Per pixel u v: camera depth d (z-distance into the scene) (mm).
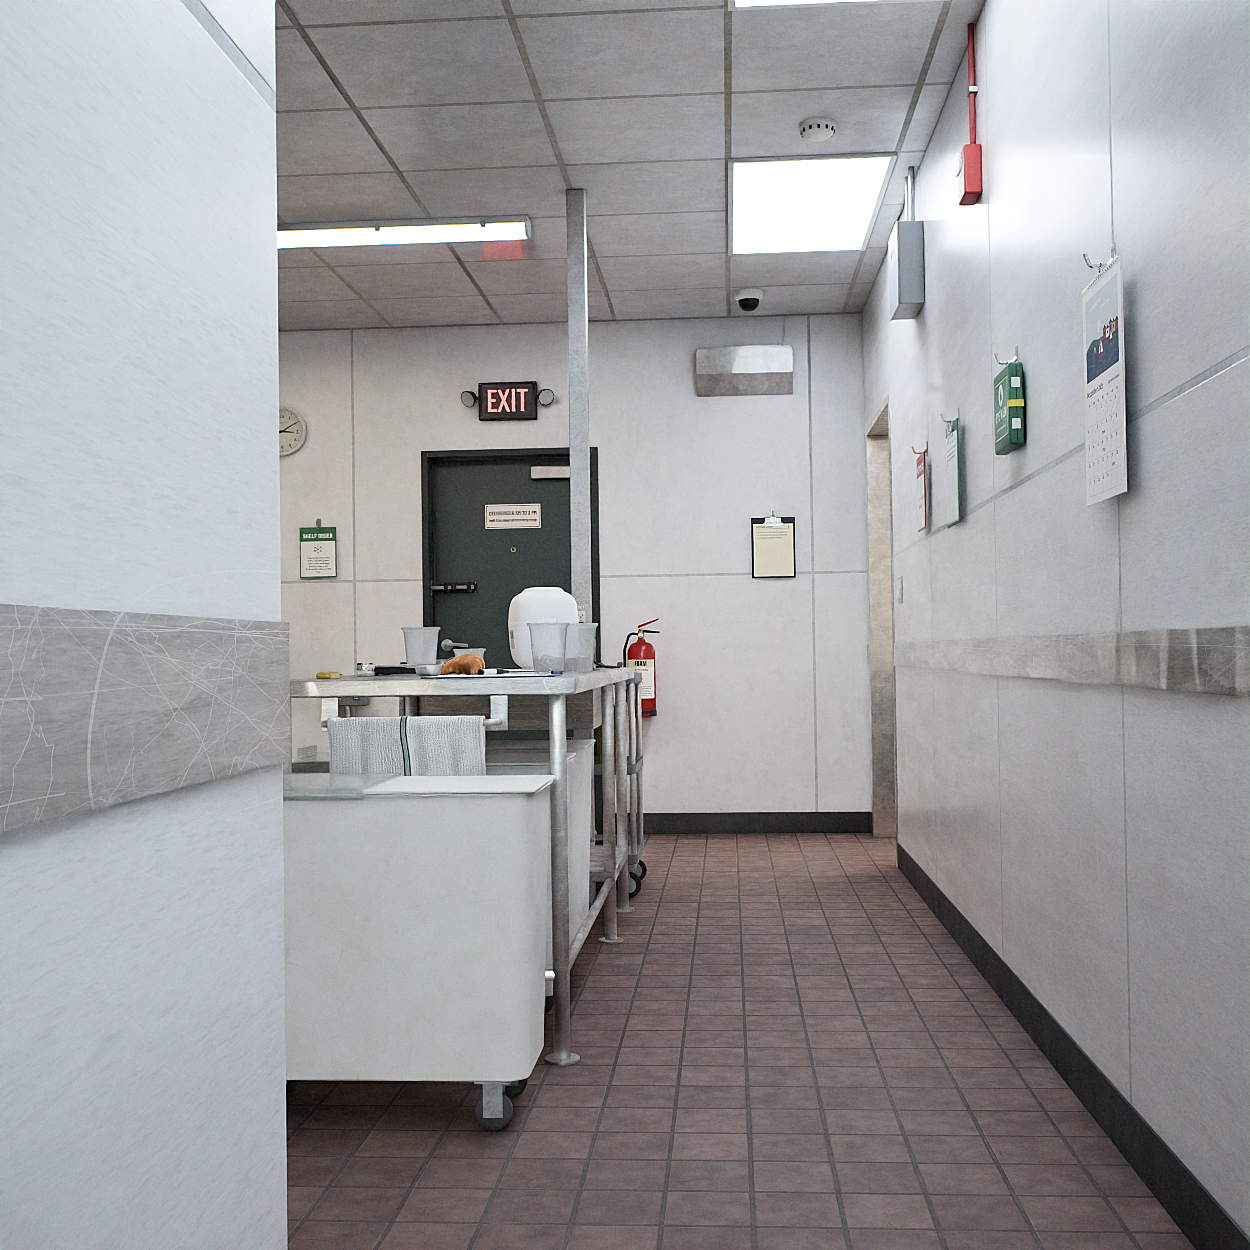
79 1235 700
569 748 4063
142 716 771
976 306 4067
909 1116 2890
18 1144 642
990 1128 2811
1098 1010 2829
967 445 4255
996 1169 2589
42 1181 664
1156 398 2385
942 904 4877
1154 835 2435
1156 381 2383
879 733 7194
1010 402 3412
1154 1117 2461
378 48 4113
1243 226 1975
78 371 714
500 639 7629
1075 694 2976
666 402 7485
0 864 630
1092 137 2769
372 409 7598
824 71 4322
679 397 7481
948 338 4583
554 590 4662
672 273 6602
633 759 5494
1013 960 3680
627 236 6005
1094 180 2759
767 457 7442
